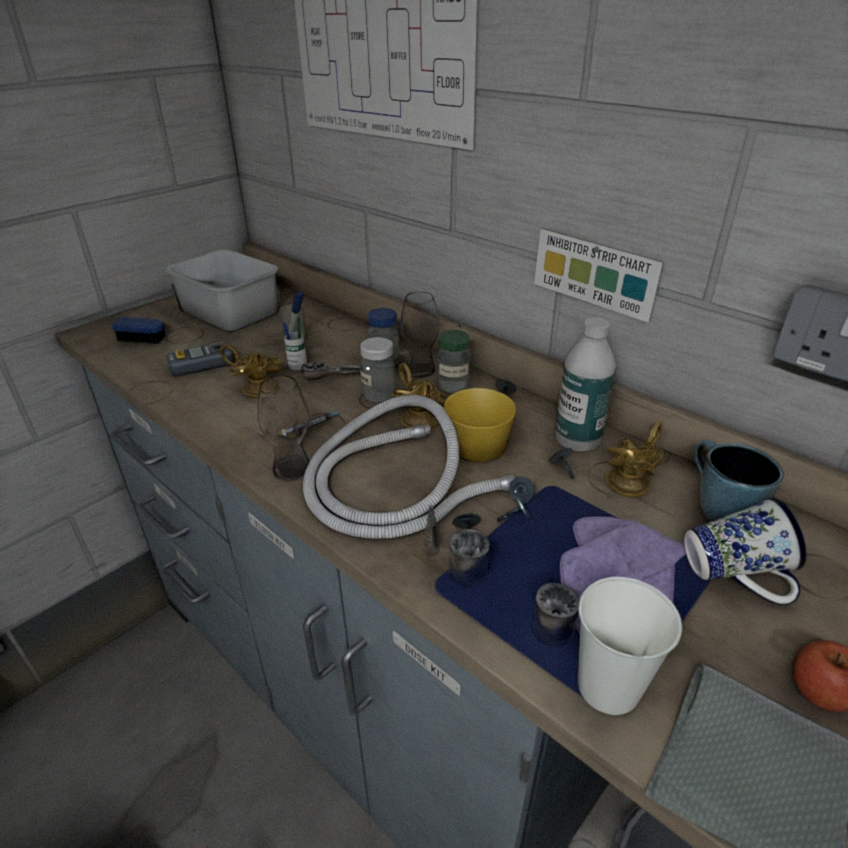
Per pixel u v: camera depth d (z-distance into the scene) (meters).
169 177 1.341
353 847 1.291
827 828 0.503
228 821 1.332
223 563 1.164
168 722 1.518
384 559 0.763
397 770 0.989
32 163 1.142
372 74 1.047
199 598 1.326
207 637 1.544
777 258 0.742
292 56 1.164
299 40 1.130
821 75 0.637
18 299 1.214
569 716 0.595
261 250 1.489
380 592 0.733
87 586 1.588
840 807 0.512
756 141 0.705
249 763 1.436
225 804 1.361
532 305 1.027
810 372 0.771
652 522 0.814
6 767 1.424
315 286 1.394
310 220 1.342
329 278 1.345
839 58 0.621
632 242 0.861
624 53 0.761
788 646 0.656
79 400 1.385
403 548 0.778
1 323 1.208
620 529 0.723
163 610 1.799
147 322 1.236
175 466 1.113
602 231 0.885
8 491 1.345
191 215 1.411
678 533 0.797
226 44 1.283
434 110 0.991
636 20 0.736
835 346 0.702
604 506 0.840
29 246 1.192
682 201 0.791
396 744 0.940
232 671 1.635
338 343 1.238
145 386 1.105
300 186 1.314
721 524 0.709
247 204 1.484
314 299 1.418
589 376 0.865
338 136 1.171
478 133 0.957
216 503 1.020
